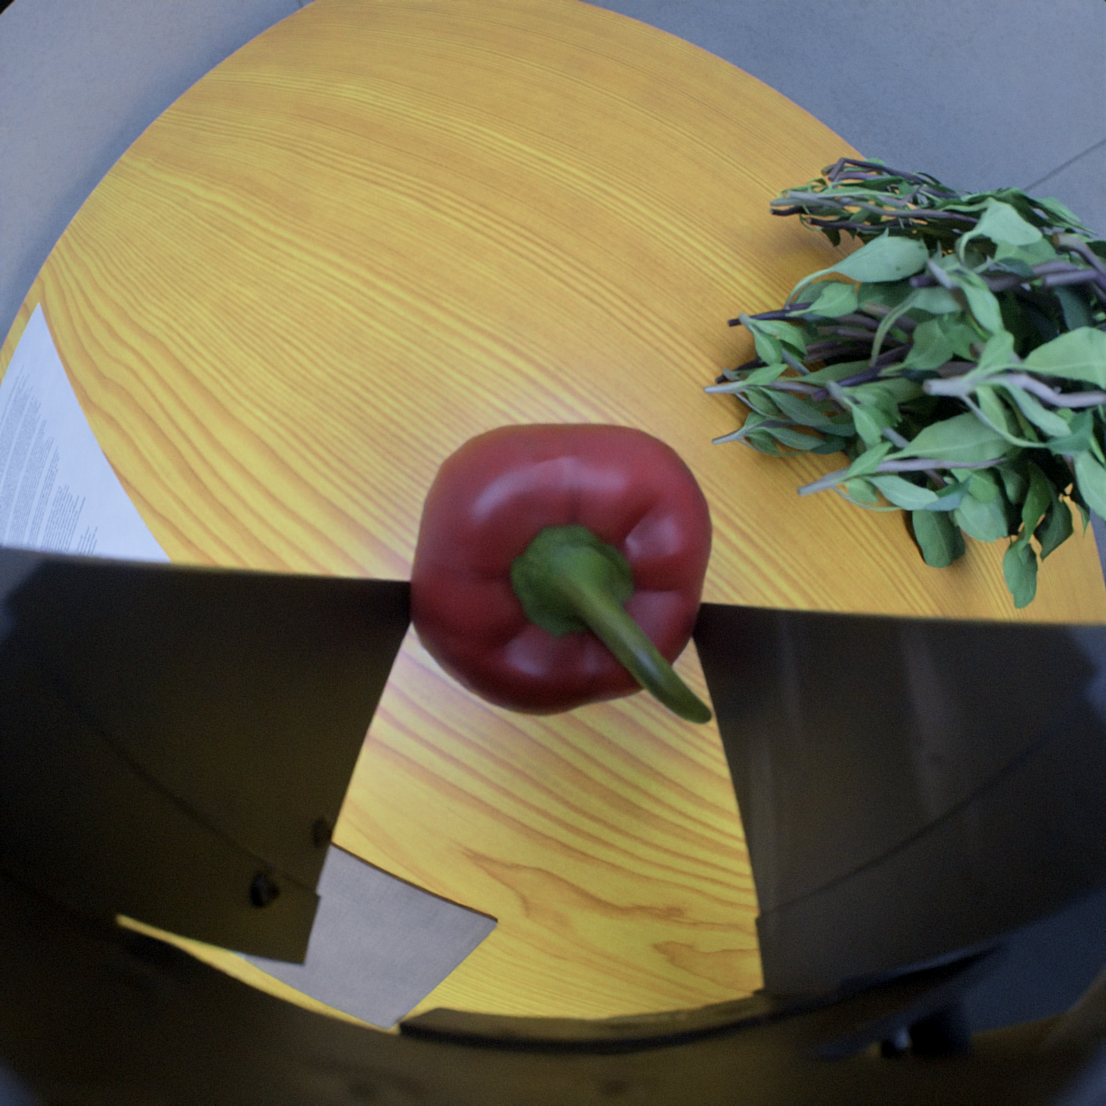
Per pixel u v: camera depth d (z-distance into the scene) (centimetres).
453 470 8.8
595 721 16.5
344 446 15.2
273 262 14.1
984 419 5.3
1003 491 10.0
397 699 16.1
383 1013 17.6
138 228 12.8
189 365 14.3
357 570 15.6
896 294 10.4
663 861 17.3
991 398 5.1
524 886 17.1
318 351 14.8
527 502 8.8
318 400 14.9
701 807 17.1
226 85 11.6
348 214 14.2
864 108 20.0
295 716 5.1
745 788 6.7
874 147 23.9
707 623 9.9
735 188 14.9
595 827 16.9
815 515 16.3
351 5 11.2
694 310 15.4
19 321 11.9
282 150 13.3
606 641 8.5
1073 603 18.4
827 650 5.1
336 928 16.7
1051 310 6.7
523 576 9.6
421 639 9.7
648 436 9.7
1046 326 5.6
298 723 5.1
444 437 15.4
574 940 17.6
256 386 14.7
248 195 13.5
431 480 15.5
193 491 14.9
